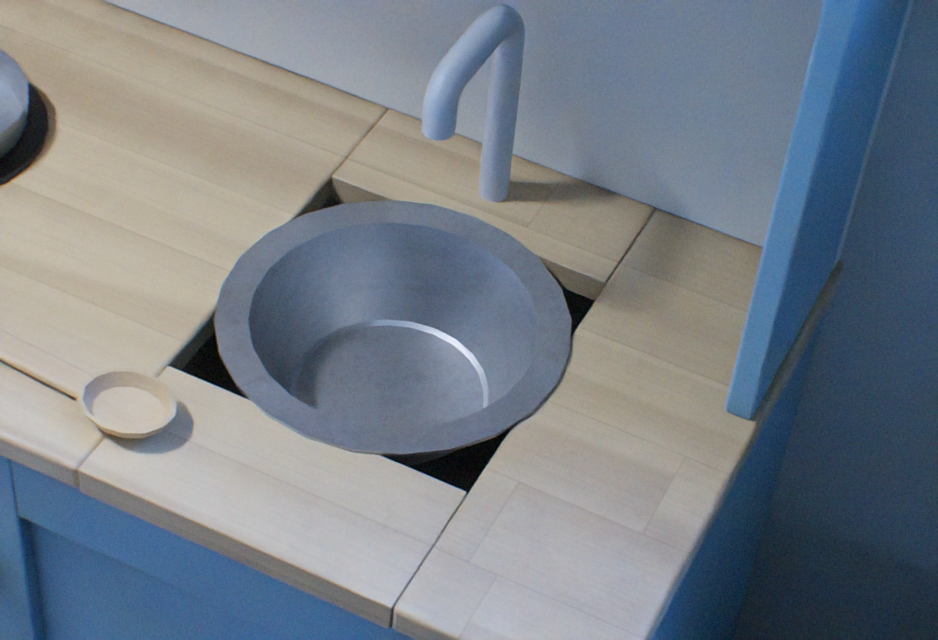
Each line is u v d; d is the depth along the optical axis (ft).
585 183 3.380
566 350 3.088
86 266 3.146
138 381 2.949
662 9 3.075
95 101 3.431
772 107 3.101
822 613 3.976
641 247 3.277
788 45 3.014
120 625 3.206
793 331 3.085
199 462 2.881
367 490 2.868
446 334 3.324
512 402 3.004
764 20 3.004
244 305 3.107
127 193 3.273
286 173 3.339
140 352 3.025
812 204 2.742
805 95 2.583
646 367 3.084
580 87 3.249
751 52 3.052
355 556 2.782
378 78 3.441
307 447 2.916
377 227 3.267
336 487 2.867
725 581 3.525
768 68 3.057
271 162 3.356
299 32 3.455
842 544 3.820
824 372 3.551
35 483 2.991
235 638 3.073
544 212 3.320
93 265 3.149
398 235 3.277
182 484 2.850
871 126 3.018
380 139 3.420
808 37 2.988
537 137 3.362
